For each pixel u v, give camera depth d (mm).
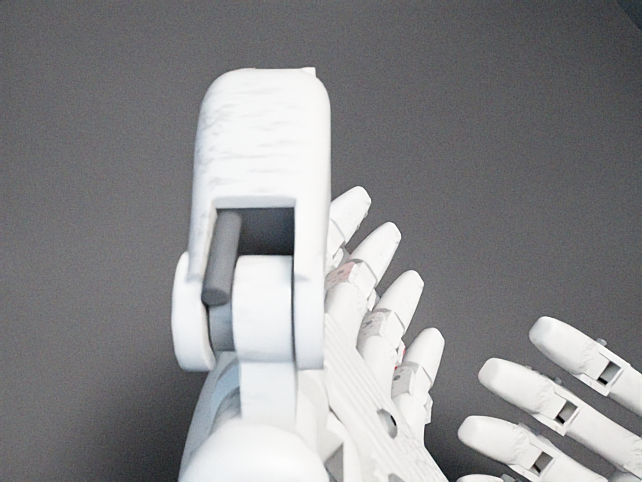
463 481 185
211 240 68
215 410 83
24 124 240
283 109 74
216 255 63
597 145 495
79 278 217
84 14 289
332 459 84
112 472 188
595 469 292
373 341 178
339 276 185
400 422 113
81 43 278
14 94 245
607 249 412
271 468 60
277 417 68
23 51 259
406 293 204
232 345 65
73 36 278
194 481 60
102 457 189
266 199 68
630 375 192
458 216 349
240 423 68
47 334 201
